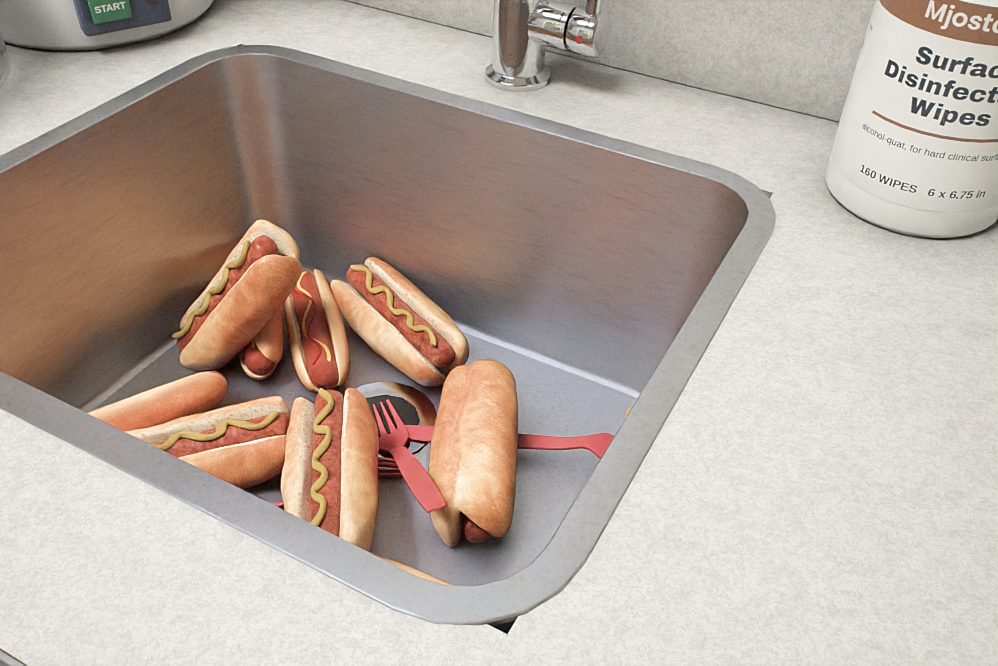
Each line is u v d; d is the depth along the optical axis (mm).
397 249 816
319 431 633
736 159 655
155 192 740
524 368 788
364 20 827
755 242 575
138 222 734
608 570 391
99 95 706
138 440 439
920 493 427
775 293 539
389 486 686
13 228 638
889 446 449
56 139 651
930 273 557
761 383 481
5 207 628
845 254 570
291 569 388
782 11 673
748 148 668
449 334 743
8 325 656
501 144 703
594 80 746
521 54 714
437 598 377
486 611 373
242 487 668
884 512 418
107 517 406
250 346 754
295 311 803
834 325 518
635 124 692
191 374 773
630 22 734
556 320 770
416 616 372
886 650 366
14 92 706
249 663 356
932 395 477
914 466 440
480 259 775
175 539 398
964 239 585
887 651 366
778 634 370
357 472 606
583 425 738
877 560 398
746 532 408
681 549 400
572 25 683
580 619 373
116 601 375
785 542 404
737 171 643
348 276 812
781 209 607
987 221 583
